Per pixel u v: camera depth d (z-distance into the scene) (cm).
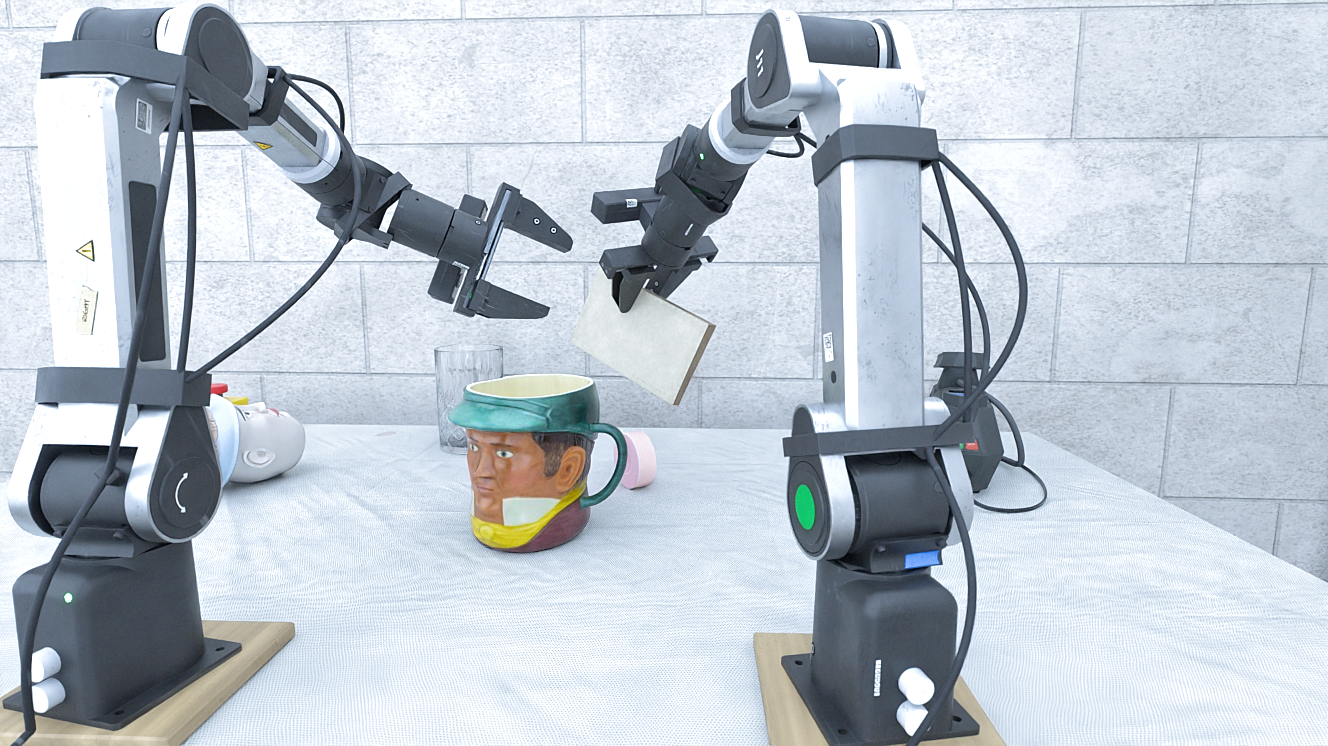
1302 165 113.0
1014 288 118.5
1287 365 117.7
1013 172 115.8
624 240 121.3
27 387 132.2
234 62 47.4
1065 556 67.5
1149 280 117.0
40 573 41.1
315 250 124.9
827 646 42.4
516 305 77.5
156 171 43.7
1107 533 73.2
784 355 122.6
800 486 42.2
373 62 119.4
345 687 46.6
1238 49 111.0
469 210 81.1
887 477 40.4
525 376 76.3
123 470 42.0
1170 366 118.9
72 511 41.9
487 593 59.7
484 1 116.9
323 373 128.2
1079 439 121.6
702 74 116.5
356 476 91.9
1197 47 111.3
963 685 44.8
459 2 117.1
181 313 128.1
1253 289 116.2
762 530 73.8
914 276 41.0
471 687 46.6
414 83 119.5
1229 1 110.1
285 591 60.0
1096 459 122.0
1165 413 120.1
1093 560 66.6
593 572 63.8
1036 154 115.2
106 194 40.8
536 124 119.3
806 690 43.6
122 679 42.0
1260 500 121.3
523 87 118.5
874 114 40.1
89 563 41.8
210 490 45.9
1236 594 59.8
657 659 49.9
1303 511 121.1
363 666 49.0
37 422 43.2
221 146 123.1
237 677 45.9
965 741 39.6
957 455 41.7
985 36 113.0
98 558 42.3
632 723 43.0
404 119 120.5
